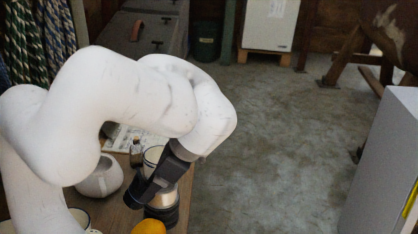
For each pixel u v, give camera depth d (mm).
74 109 412
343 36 4269
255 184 2379
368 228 1764
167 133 529
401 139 1536
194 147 620
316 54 4321
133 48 1480
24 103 463
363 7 3155
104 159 1102
